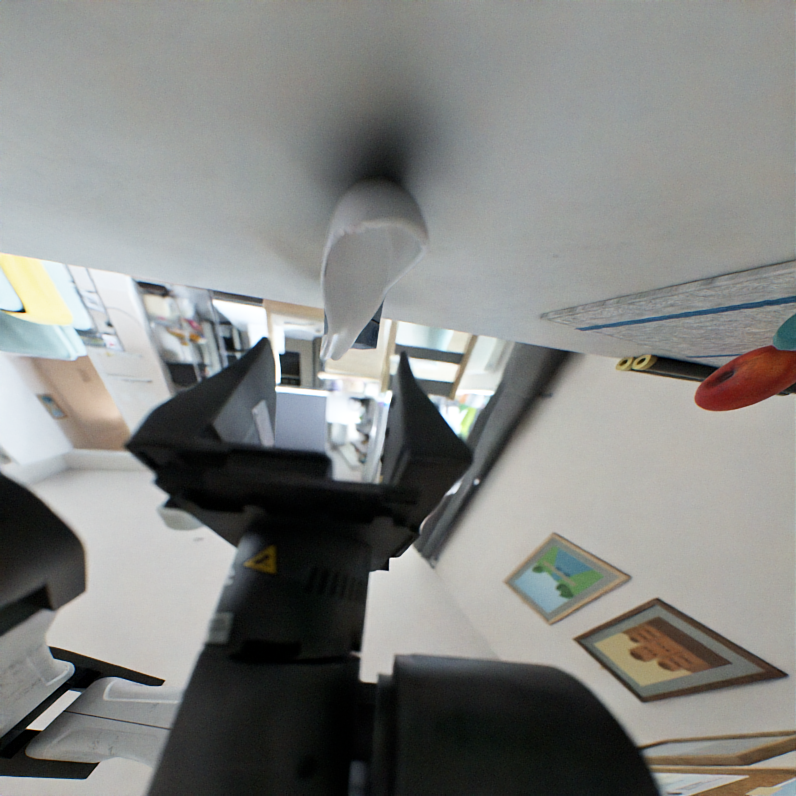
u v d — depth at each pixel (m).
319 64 0.072
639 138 0.082
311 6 0.061
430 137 0.089
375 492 0.069
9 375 2.622
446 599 1.919
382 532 0.087
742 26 0.057
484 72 0.070
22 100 0.091
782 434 0.592
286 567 0.079
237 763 0.057
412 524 0.124
